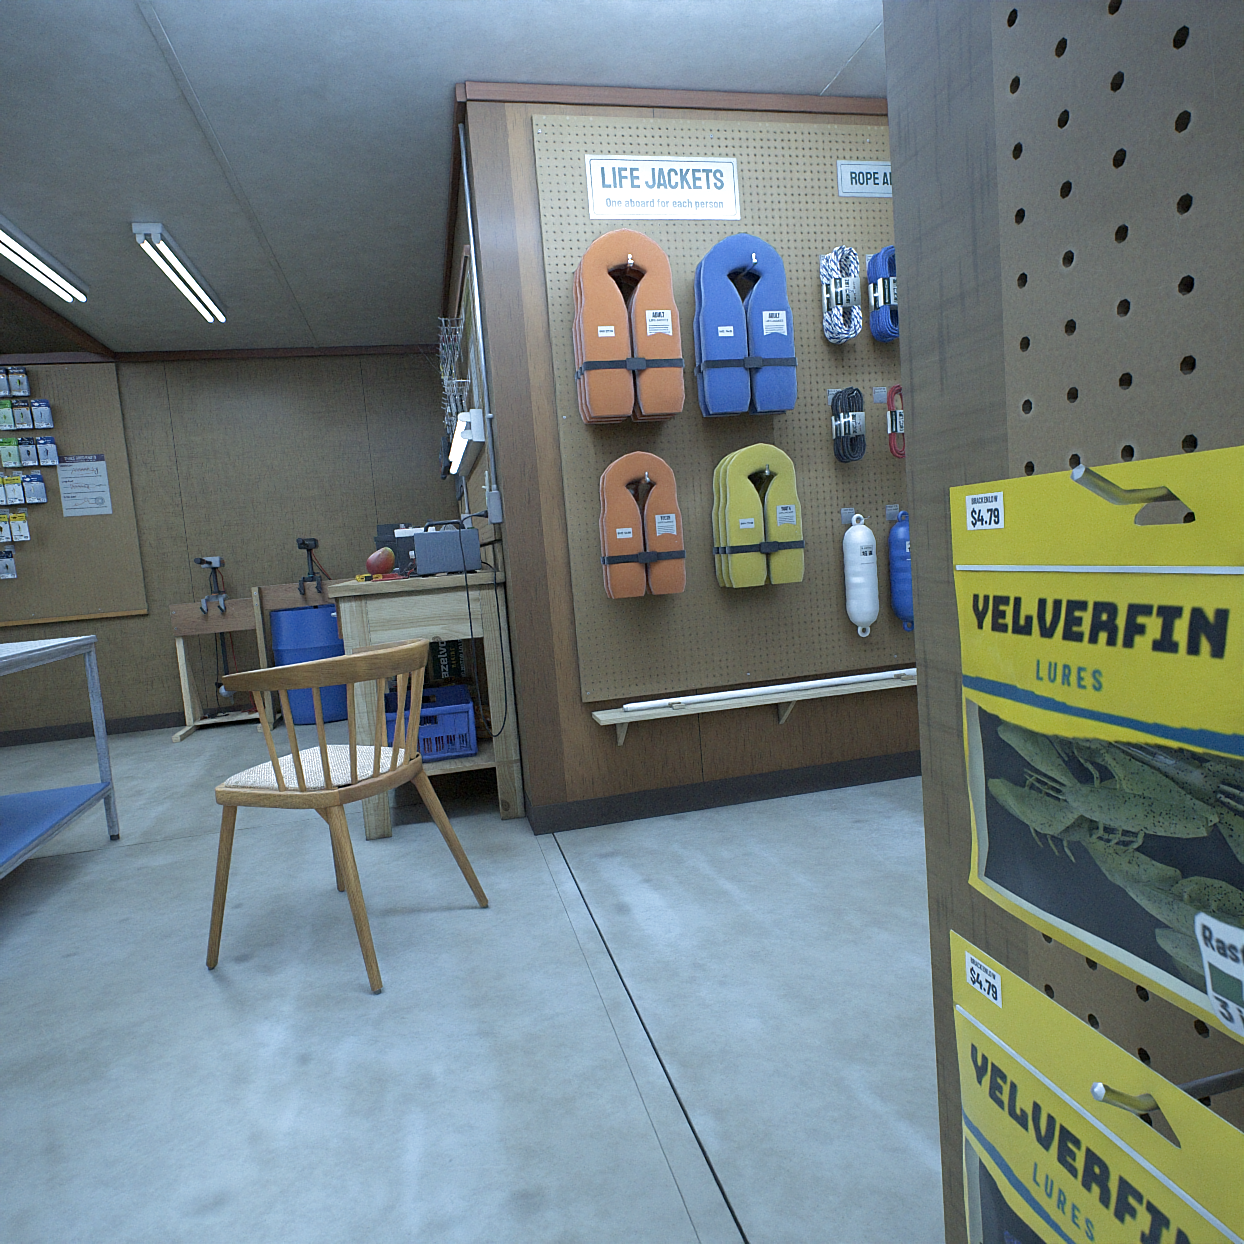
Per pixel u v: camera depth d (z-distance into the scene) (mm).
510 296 2744
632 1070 1552
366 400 5783
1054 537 239
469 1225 1222
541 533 2820
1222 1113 293
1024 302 347
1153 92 280
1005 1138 269
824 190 2935
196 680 5661
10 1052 1786
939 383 449
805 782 3101
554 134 2715
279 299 4619
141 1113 1543
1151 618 207
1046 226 331
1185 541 198
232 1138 1454
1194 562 196
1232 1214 194
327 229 3724
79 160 2951
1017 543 254
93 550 5445
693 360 2871
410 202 3516
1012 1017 266
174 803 3695
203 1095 1582
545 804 2887
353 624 2915
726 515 2750
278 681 1916
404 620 2952
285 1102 1541
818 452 2998
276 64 2489
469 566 3030
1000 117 350
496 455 2882
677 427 2875
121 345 5250
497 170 2708
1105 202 303
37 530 5365
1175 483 199
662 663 2920
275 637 5333
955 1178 511
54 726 5484
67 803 2930
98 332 4946
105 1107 1570
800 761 3094
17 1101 1611
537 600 2833
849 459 2893
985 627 268
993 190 394
